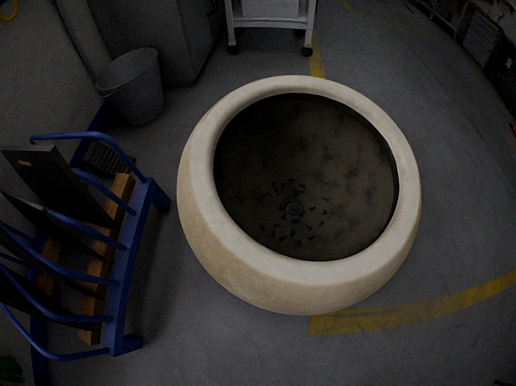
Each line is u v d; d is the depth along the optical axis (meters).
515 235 0.471
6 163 0.367
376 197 0.532
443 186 0.665
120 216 0.522
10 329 0.257
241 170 0.642
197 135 0.406
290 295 0.284
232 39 1.001
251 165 0.658
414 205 0.316
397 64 1.078
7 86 0.305
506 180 0.634
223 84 0.964
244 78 0.978
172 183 0.731
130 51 0.755
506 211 0.551
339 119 0.593
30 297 0.214
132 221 0.503
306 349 0.470
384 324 0.472
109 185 0.742
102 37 0.685
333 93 0.462
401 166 0.365
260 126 0.637
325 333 0.487
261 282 0.291
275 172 0.686
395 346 0.427
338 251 0.527
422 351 0.390
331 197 0.642
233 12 0.966
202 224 0.329
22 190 0.447
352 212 0.579
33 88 0.425
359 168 0.590
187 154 0.394
